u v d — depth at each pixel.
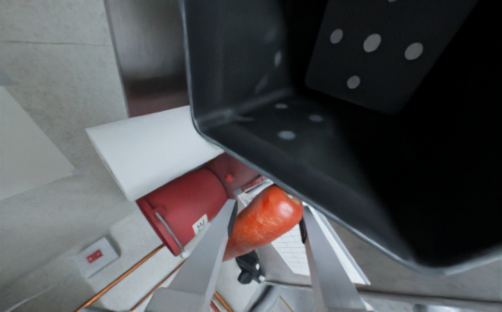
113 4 0.152
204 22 0.100
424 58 0.135
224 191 0.493
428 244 0.074
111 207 0.478
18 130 0.181
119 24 0.167
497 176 0.060
